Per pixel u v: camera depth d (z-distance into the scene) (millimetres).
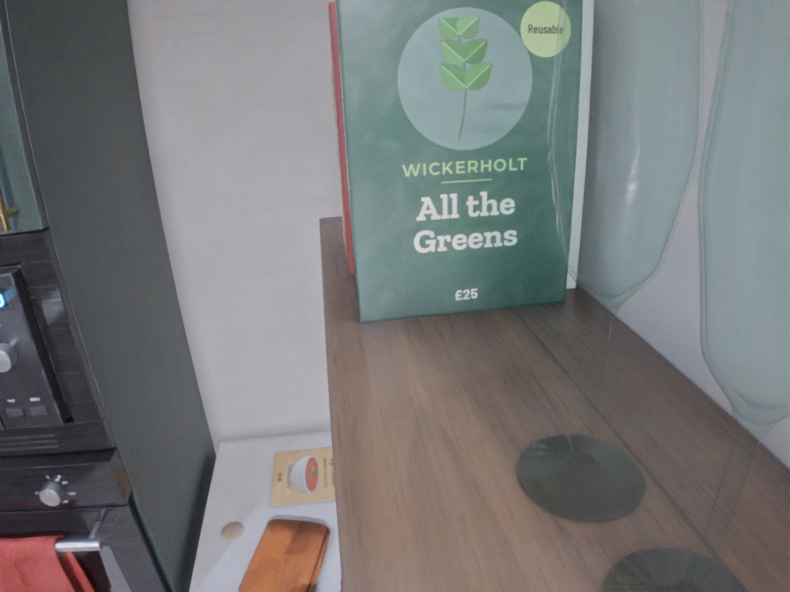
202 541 1221
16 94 642
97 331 869
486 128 376
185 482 1259
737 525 215
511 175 393
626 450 269
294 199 1332
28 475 845
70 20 803
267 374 1518
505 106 372
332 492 1365
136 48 1129
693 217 312
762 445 262
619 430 285
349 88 352
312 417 1599
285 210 1339
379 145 370
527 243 417
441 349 379
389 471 266
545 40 357
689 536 213
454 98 365
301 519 1287
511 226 410
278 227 1354
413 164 379
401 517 237
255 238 1356
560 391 323
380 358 371
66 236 782
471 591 198
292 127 1260
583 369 345
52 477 853
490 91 366
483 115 372
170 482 1149
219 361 1478
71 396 824
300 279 1419
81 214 841
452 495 248
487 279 425
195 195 1288
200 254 1349
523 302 438
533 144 386
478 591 198
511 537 222
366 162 374
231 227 1334
